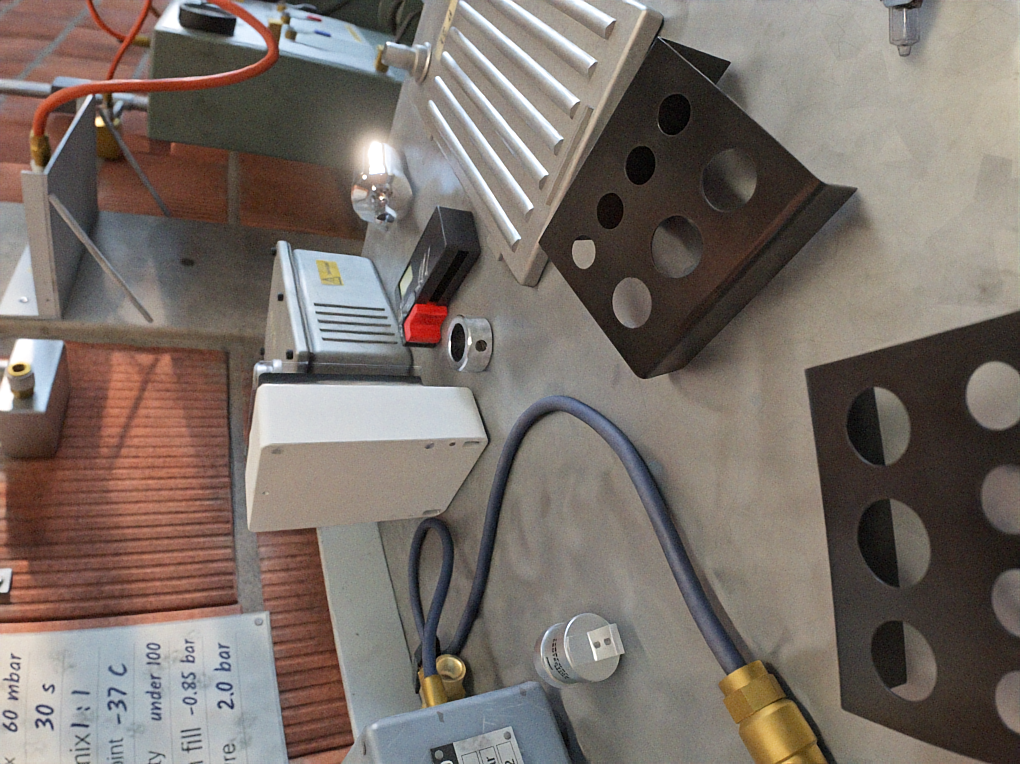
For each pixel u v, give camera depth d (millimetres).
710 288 180
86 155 719
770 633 186
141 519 530
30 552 463
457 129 402
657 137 185
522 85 322
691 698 214
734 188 206
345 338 482
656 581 235
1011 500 126
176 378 679
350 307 527
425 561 464
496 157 346
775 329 190
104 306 695
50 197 553
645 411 244
